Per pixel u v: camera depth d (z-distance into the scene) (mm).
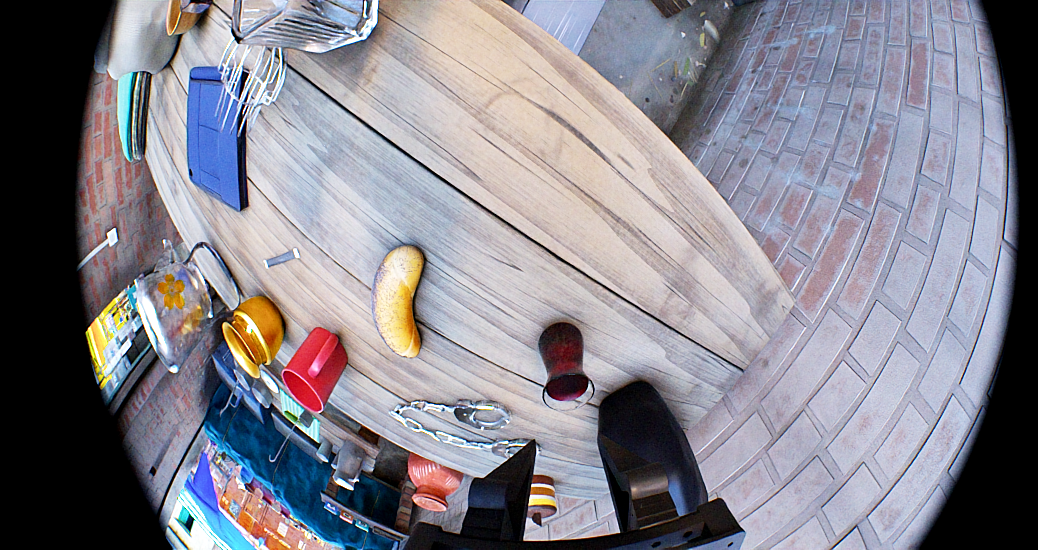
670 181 305
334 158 265
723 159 856
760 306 387
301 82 231
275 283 305
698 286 355
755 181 684
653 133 288
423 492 894
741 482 326
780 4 757
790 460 265
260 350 248
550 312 343
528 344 357
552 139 283
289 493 1108
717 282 357
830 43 479
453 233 303
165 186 203
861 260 302
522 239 312
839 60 442
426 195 288
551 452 451
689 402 443
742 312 384
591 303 344
